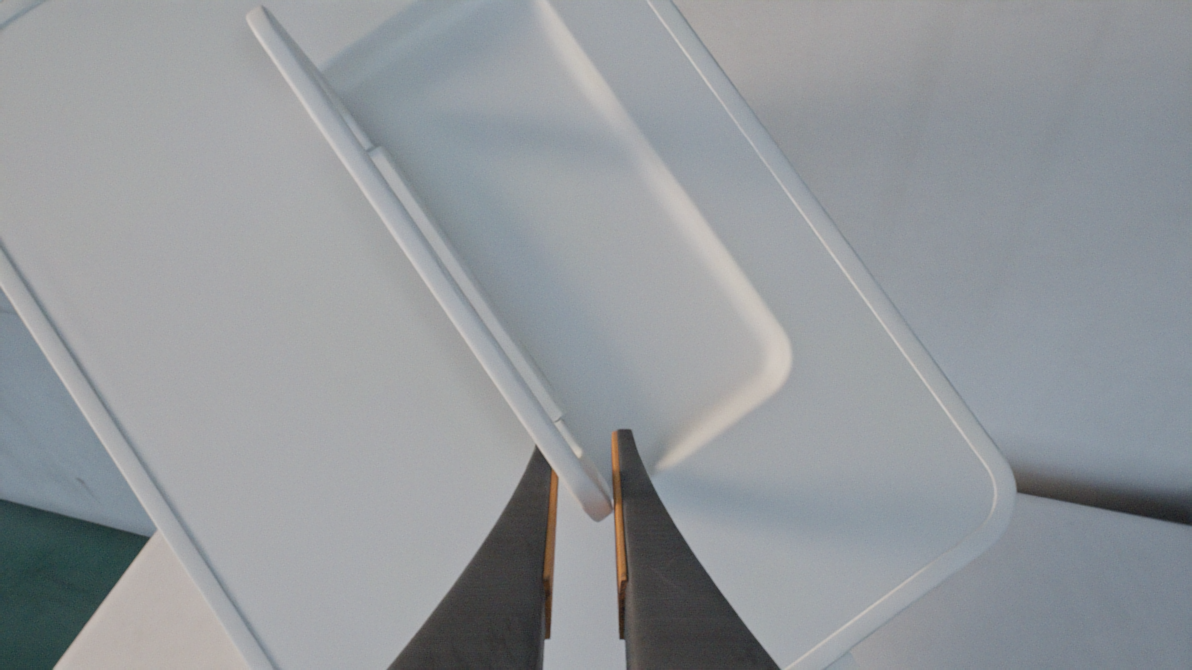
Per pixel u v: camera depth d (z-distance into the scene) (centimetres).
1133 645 53.7
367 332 21.5
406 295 21.6
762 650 12.6
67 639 119.4
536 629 13.0
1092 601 55.9
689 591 13.7
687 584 13.9
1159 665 52.7
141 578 59.5
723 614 13.2
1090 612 55.4
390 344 21.5
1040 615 55.3
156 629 56.6
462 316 16.3
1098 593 56.4
